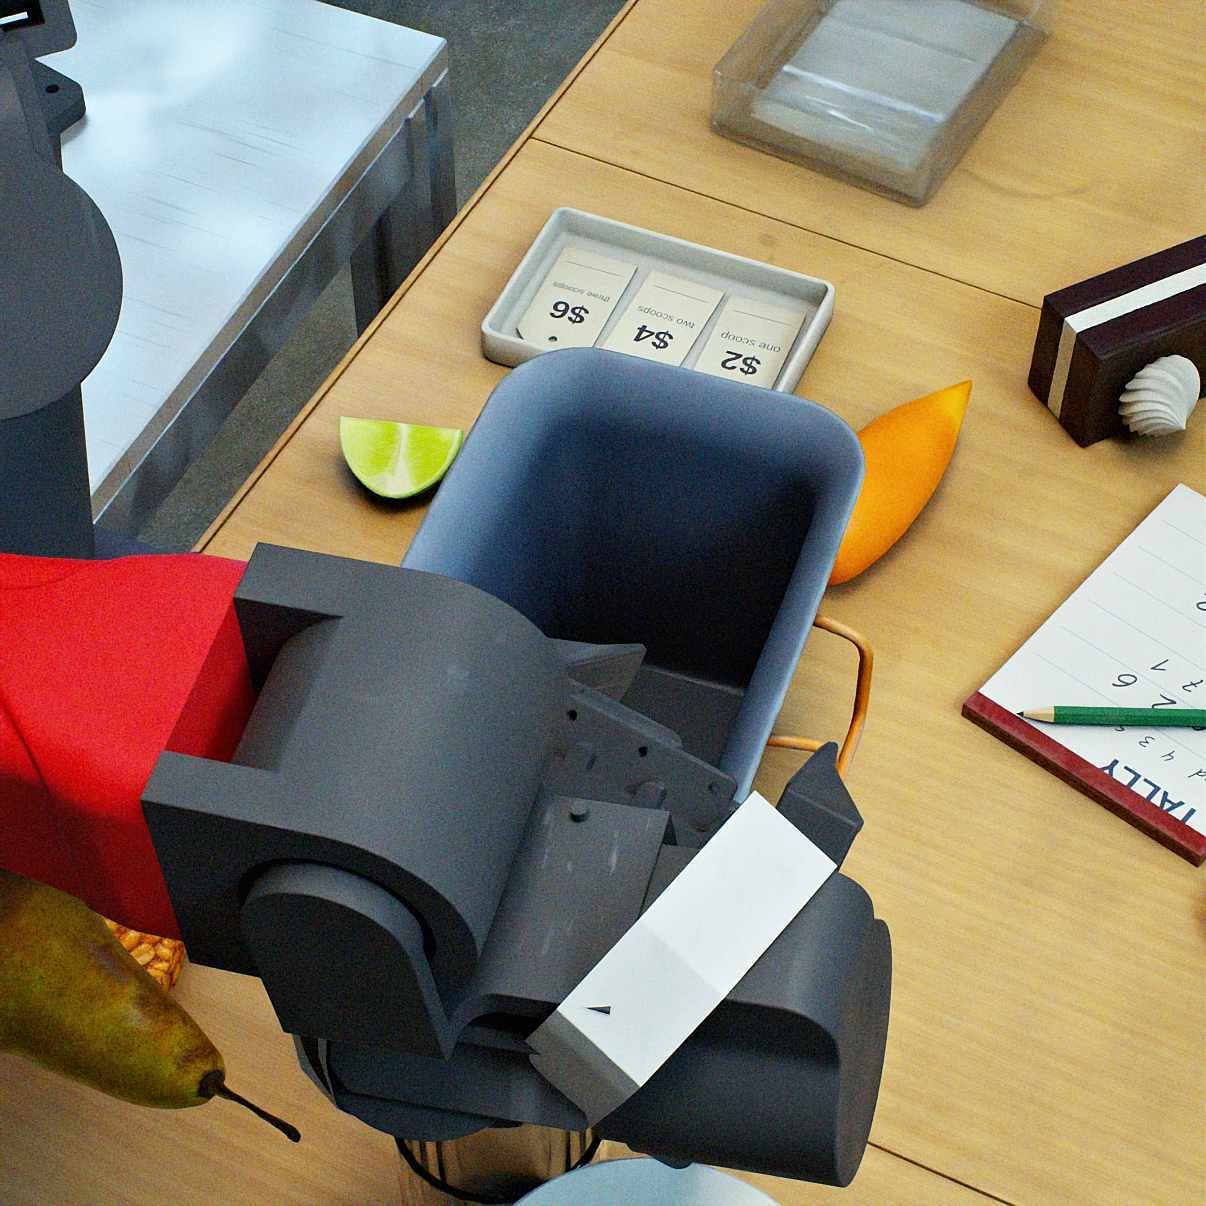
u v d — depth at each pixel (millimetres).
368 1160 882
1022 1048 907
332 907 493
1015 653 1007
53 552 632
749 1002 521
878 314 1134
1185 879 950
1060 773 976
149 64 1185
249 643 536
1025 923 939
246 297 1092
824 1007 522
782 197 1181
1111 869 953
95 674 515
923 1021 914
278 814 490
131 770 500
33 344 550
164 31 1200
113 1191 875
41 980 682
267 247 1109
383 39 1195
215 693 525
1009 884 949
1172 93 1225
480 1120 560
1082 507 1063
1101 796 967
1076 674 1001
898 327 1128
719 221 1171
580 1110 549
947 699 1002
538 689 527
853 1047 542
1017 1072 901
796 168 1193
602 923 537
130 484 1055
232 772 497
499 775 512
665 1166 729
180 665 515
